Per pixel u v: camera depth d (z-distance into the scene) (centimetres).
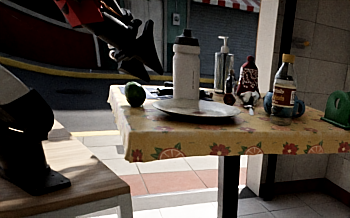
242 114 86.0
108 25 61.5
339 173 226.4
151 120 65.9
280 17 164.8
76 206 52.2
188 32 77.8
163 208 182.6
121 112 70.0
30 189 49.5
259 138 70.9
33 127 51.0
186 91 82.7
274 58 174.8
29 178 53.0
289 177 222.9
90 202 54.0
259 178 211.0
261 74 187.4
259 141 71.2
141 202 185.3
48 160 63.8
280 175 217.6
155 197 193.6
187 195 202.4
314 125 86.5
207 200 200.0
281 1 160.5
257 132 70.1
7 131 53.4
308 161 225.2
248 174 225.9
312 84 196.1
